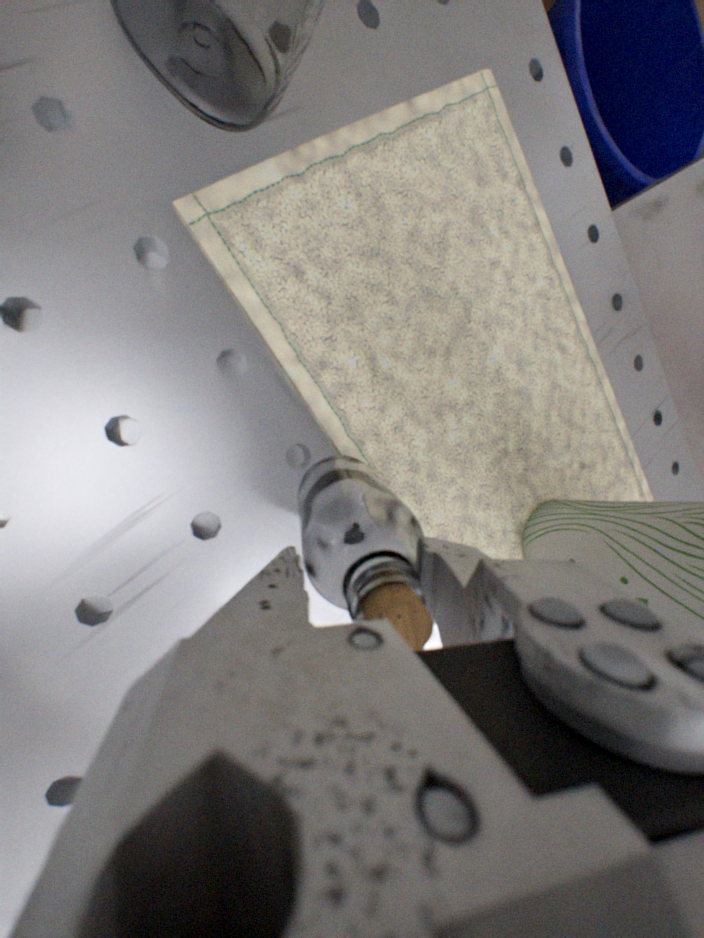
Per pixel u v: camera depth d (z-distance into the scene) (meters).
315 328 0.166
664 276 0.544
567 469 0.241
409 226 0.182
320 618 0.180
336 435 0.173
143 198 0.140
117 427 0.151
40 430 0.131
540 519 0.220
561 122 0.226
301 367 0.164
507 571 0.059
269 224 0.155
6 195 0.124
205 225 0.145
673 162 0.777
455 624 0.080
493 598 0.063
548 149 0.223
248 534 0.163
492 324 0.208
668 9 0.724
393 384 0.184
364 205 0.172
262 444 0.163
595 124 0.622
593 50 0.809
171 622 0.152
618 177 0.690
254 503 0.163
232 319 0.155
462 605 0.075
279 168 0.155
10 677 0.132
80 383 0.135
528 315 0.219
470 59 0.196
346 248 0.170
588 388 0.245
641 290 0.577
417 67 0.184
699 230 0.487
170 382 0.147
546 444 0.231
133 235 0.139
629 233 0.544
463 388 0.202
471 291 0.200
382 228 0.177
